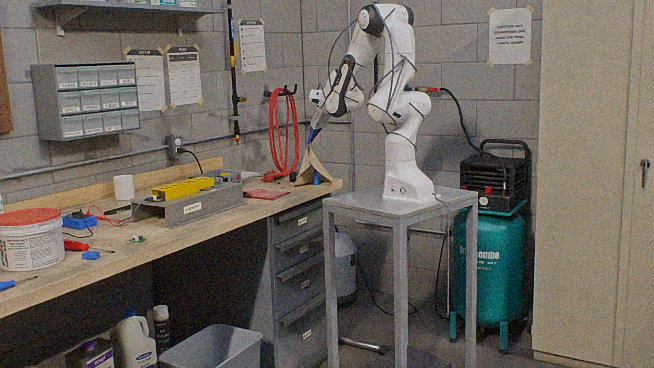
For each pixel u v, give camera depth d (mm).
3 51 2333
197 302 2906
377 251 3952
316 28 3895
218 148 3378
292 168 3727
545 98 2802
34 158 2472
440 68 3520
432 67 3544
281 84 3813
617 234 2746
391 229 3871
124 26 2792
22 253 1802
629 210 2698
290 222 2737
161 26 2972
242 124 3531
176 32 3058
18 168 2418
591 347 2893
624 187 2692
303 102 4028
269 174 3166
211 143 3326
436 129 3598
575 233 2839
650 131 2605
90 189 2673
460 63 3454
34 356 2535
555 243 2894
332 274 2414
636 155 2649
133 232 2182
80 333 2715
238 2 3425
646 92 2587
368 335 3401
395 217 2114
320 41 3895
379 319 3600
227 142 3434
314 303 2890
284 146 3888
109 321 2843
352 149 3891
